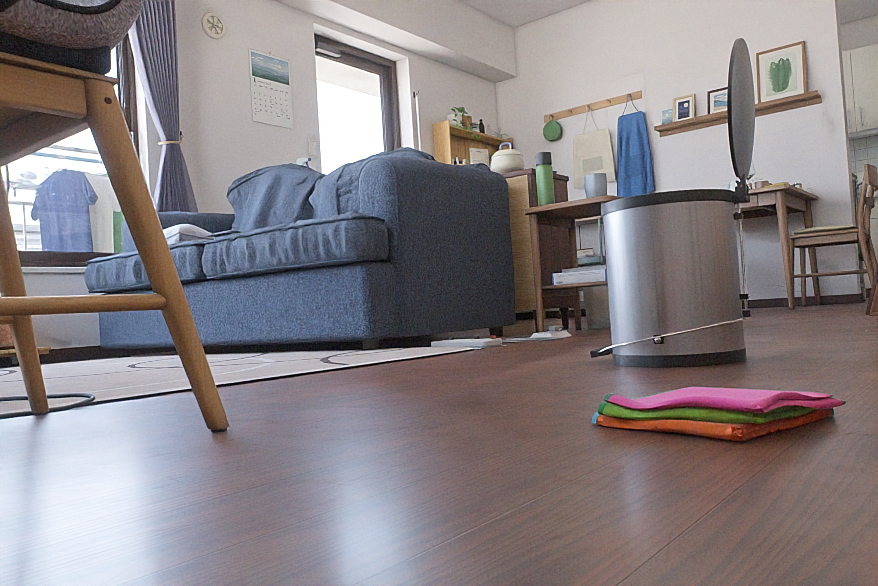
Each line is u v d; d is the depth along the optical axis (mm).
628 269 1227
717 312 1179
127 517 452
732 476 458
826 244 4272
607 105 5470
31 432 884
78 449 730
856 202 4899
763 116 4770
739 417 568
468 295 2603
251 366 1788
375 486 492
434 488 476
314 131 4471
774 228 4741
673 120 5107
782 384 883
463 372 1337
